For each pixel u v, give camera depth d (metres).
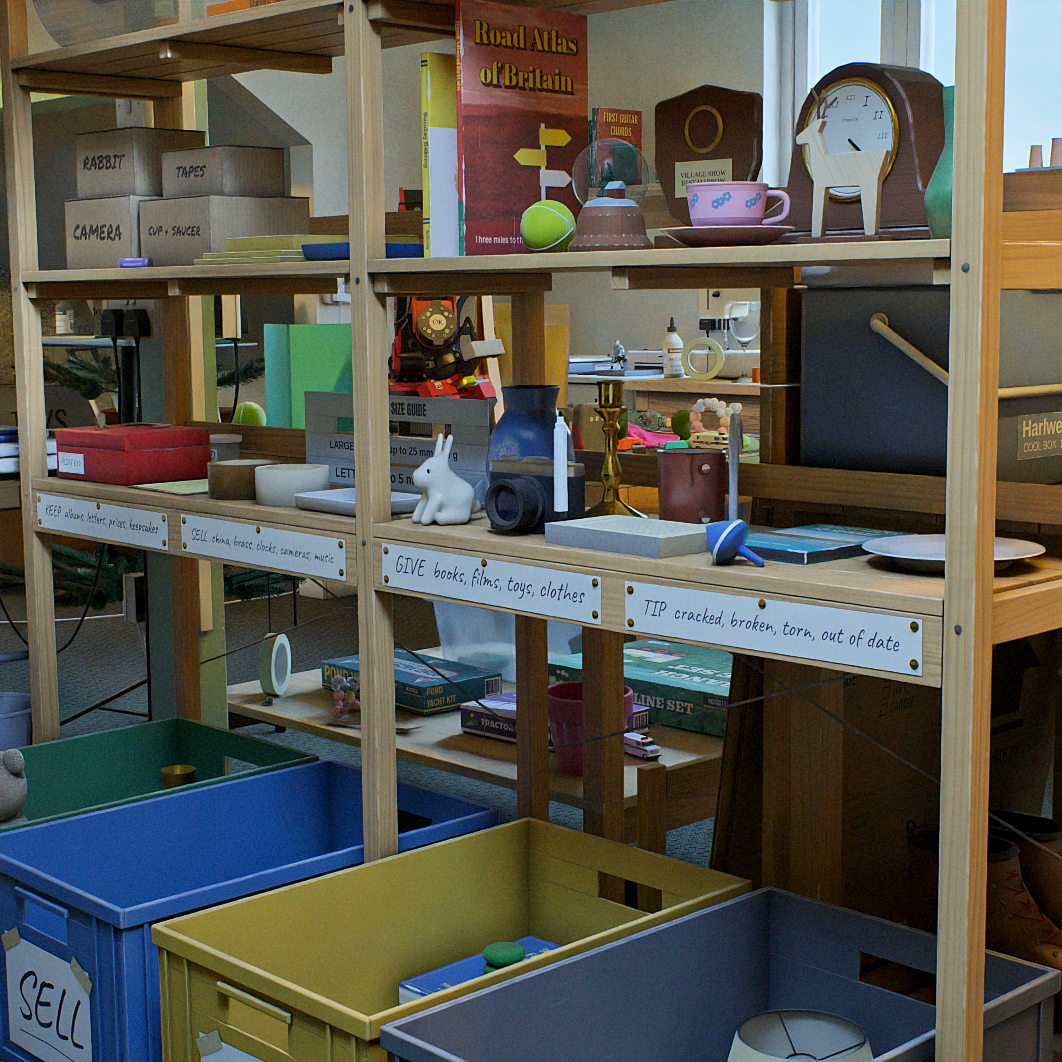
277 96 5.585
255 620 5.511
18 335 2.803
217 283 2.532
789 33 5.331
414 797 2.589
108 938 2.105
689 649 3.388
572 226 2.112
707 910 2.051
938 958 1.665
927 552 1.869
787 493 2.103
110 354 8.707
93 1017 2.151
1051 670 2.844
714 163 2.043
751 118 2.003
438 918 2.317
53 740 2.890
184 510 2.514
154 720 3.216
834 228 1.878
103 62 2.673
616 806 2.655
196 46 2.474
